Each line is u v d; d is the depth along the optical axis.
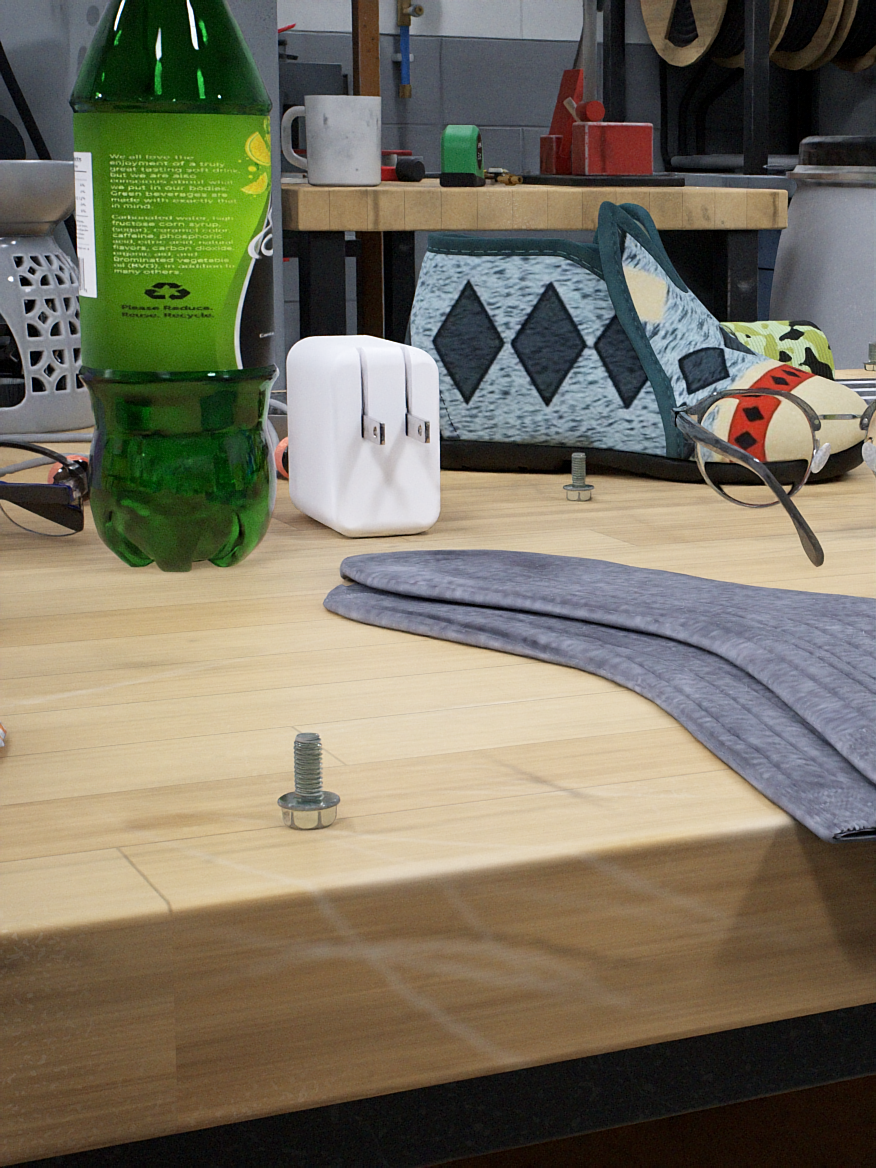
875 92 5.587
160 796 0.503
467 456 1.017
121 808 0.493
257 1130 0.499
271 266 0.773
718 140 5.792
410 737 0.557
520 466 1.018
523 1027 0.469
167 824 0.482
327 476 0.836
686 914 0.484
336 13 5.283
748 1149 0.738
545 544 0.835
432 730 0.564
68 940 0.422
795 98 5.801
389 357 0.833
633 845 0.476
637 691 0.601
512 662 0.640
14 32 3.115
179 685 0.608
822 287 2.755
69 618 0.692
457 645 0.661
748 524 0.886
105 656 0.641
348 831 0.479
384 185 2.648
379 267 3.768
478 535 0.853
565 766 0.532
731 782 0.520
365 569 0.731
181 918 0.432
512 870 0.463
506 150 5.528
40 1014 0.422
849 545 0.841
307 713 0.579
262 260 0.764
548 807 0.498
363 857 0.461
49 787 0.509
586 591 0.702
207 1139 0.494
